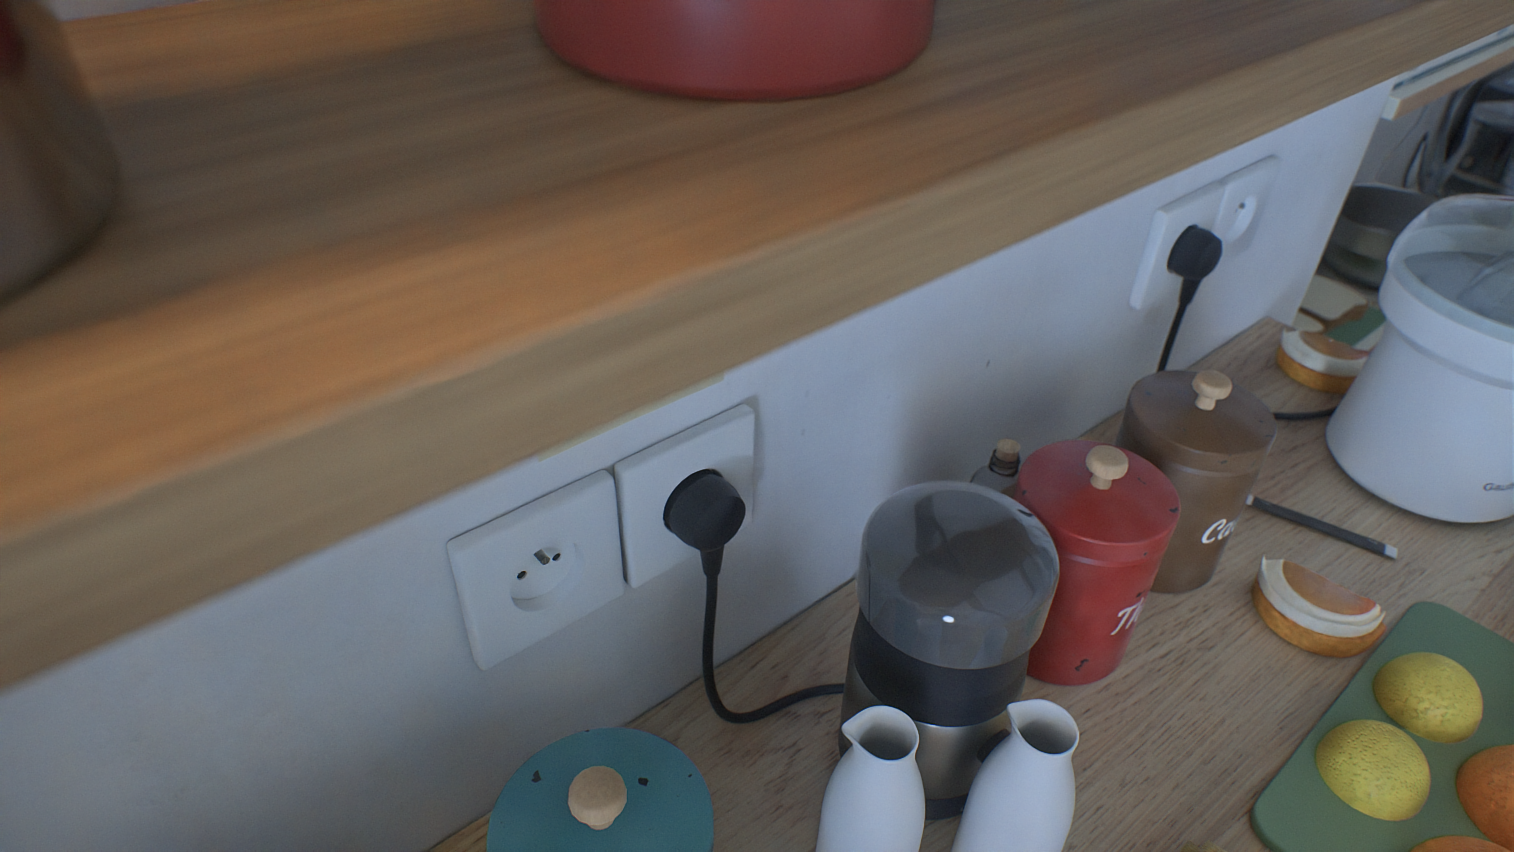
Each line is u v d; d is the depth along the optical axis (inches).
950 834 21.43
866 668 19.80
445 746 19.65
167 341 5.54
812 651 25.23
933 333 23.81
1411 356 28.24
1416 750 21.80
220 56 9.24
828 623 25.98
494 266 6.32
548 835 15.63
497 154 7.69
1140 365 33.26
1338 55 11.15
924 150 8.02
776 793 22.07
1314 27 11.15
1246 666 25.30
